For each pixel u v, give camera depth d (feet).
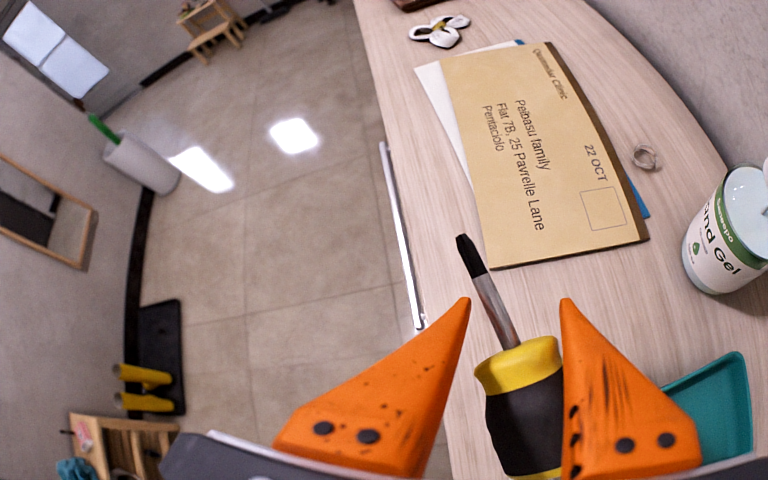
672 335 0.590
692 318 0.582
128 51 8.130
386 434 0.224
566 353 0.299
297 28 7.487
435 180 0.916
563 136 0.824
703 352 0.543
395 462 0.203
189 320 5.179
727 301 0.554
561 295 0.715
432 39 1.083
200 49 8.961
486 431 0.661
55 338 3.834
